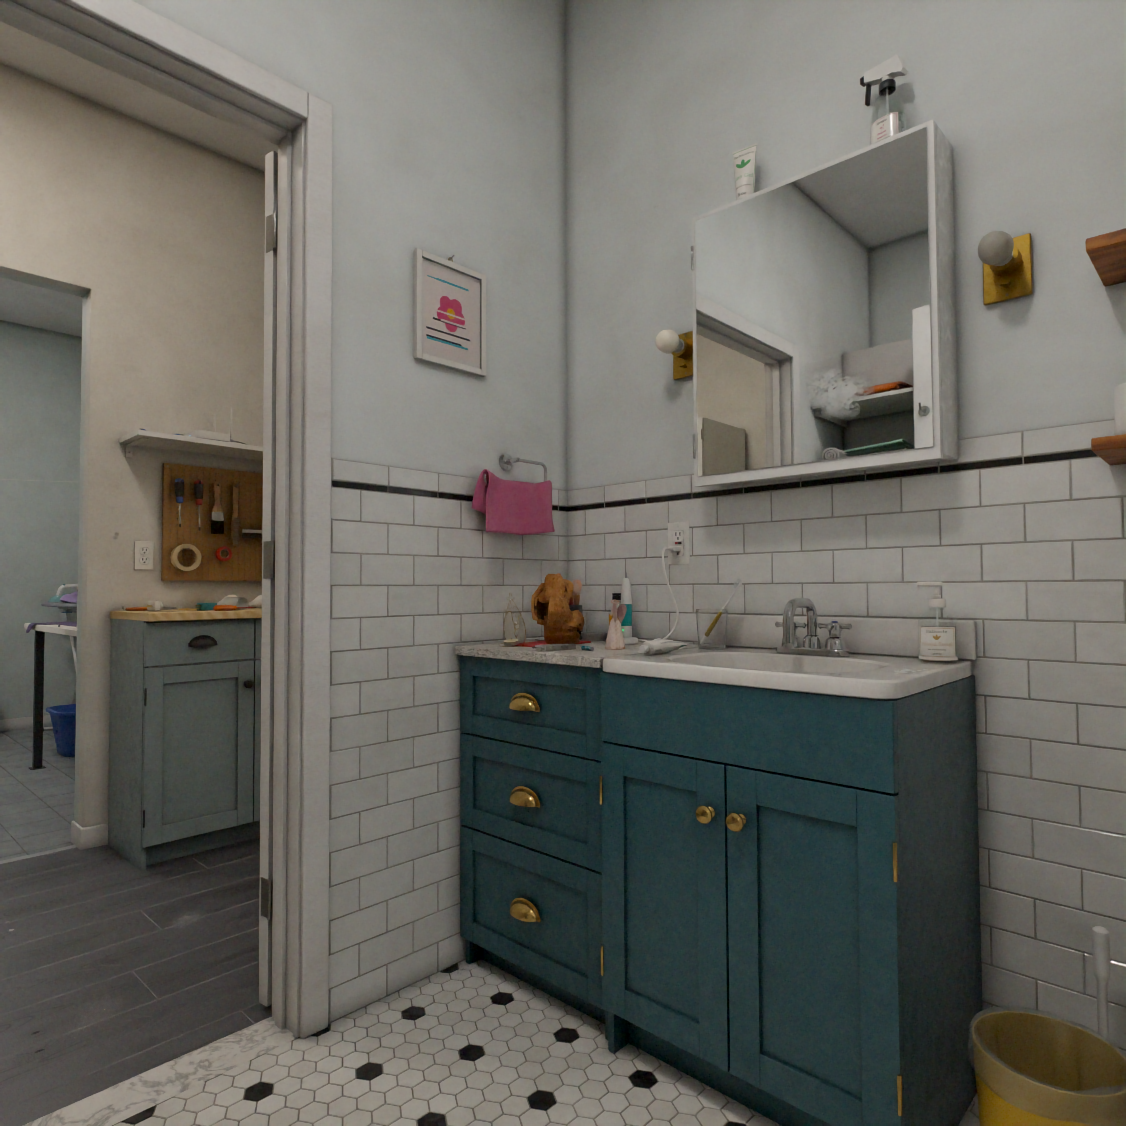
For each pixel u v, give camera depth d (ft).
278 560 5.503
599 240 7.233
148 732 8.428
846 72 5.550
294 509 5.427
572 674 5.429
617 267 7.067
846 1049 3.921
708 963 4.484
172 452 9.984
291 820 5.364
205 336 10.339
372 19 5.927
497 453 6.788
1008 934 4.695
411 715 6.011
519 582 6.930
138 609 9.283
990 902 4.769
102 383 9.396
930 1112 4.017
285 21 5.385
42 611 17.411
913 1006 3.869
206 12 4.974
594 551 7.181
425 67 6.301
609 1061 4.975
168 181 10.036
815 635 5.378
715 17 6.360
